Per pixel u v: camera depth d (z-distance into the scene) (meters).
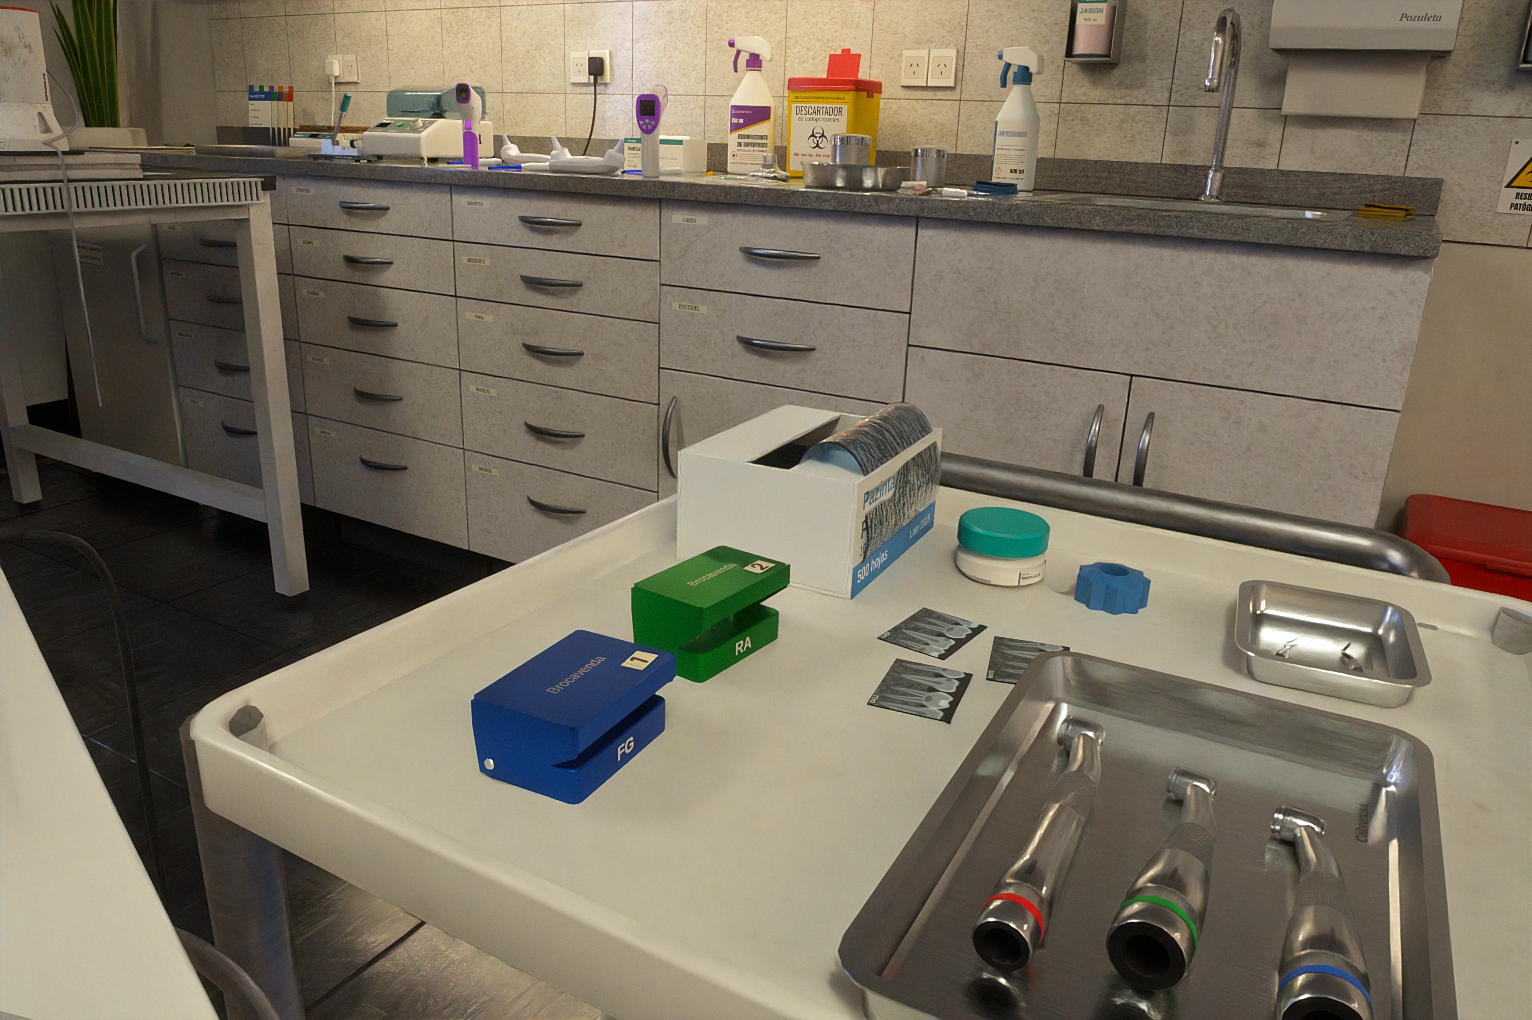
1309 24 1.722
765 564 0.442
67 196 1.705
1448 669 0.446
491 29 2.684
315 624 2.242
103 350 2.902
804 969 0.272
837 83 2.092
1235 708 0.380
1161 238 1.509
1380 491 1.454
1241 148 1.931
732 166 2.286
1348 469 1.467
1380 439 1.438
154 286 2.709
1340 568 0.504
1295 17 1.729
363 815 0.298
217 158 2.421
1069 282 1.589
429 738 0.369
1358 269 1.398
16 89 1.671
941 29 2.139
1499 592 1.623
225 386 2.676
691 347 1.952
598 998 0.266
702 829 0.326
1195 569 0.535
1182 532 0.591
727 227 1.850
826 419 0.581
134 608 2.280
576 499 2.188
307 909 1.427
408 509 2.452
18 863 0.267
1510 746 0.387
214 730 0.334
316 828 0.310
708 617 0.403
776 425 0.565
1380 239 1.351
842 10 2.229
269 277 2.123
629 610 0.474
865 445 0.534
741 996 0.241
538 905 0.268
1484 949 0.286
